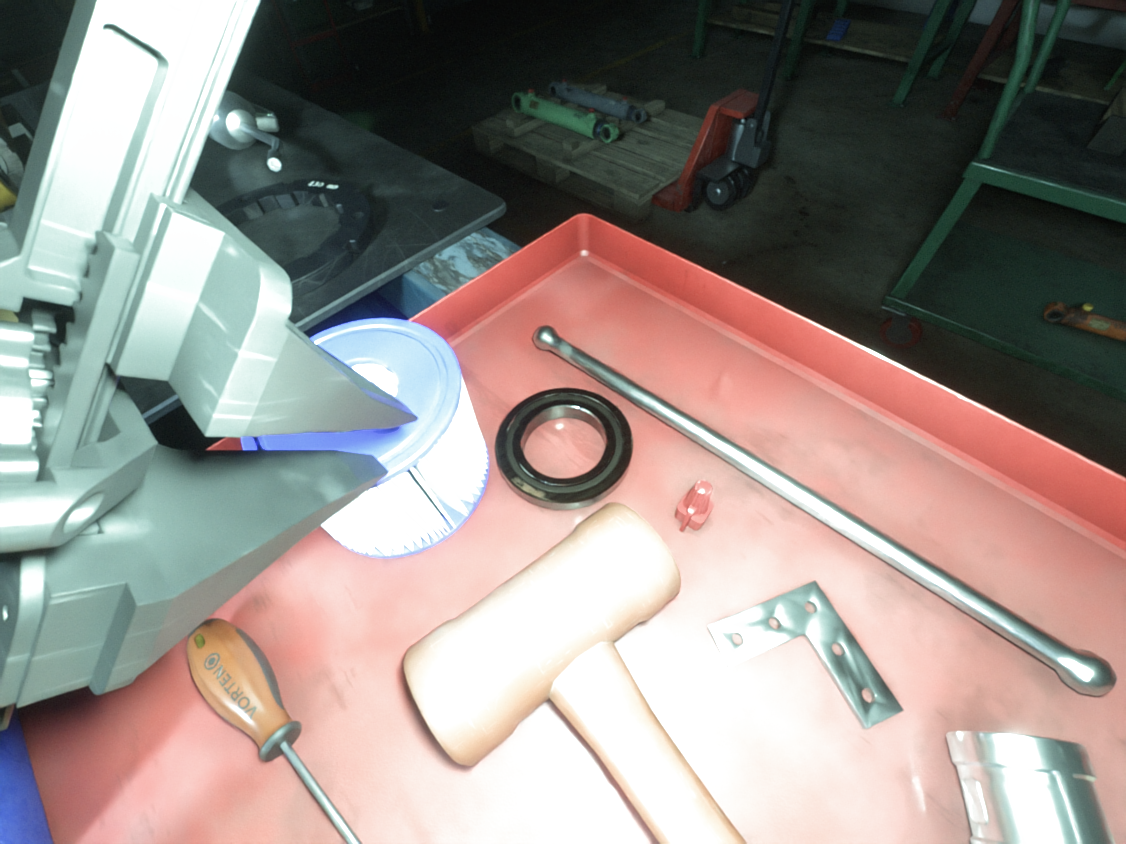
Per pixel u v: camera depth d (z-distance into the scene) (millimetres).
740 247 1968
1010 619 197
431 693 166
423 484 212
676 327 339
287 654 228
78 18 59
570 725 202
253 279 70
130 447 82
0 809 176
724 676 209
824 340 281
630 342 334
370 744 203
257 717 194
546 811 185
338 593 244
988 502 245
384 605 239
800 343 295
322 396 94
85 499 73
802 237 1978
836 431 278
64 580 79
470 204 445
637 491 266
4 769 190
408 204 454
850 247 1916
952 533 237
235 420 76
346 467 146
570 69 3328
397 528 235
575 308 359
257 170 528
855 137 2454
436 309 320
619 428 284
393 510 213
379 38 4178
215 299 75
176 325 77
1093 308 1359
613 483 255
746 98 1840
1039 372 1479
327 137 565
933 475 257
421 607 237
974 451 253
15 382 72
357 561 254
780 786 184
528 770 194
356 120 3090
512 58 3562
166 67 65
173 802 195
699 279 324
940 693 198
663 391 306
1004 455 242
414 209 448
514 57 3572
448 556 252
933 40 2382
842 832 174
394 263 398
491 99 3111
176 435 1479
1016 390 1445
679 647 217
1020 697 194
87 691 224
